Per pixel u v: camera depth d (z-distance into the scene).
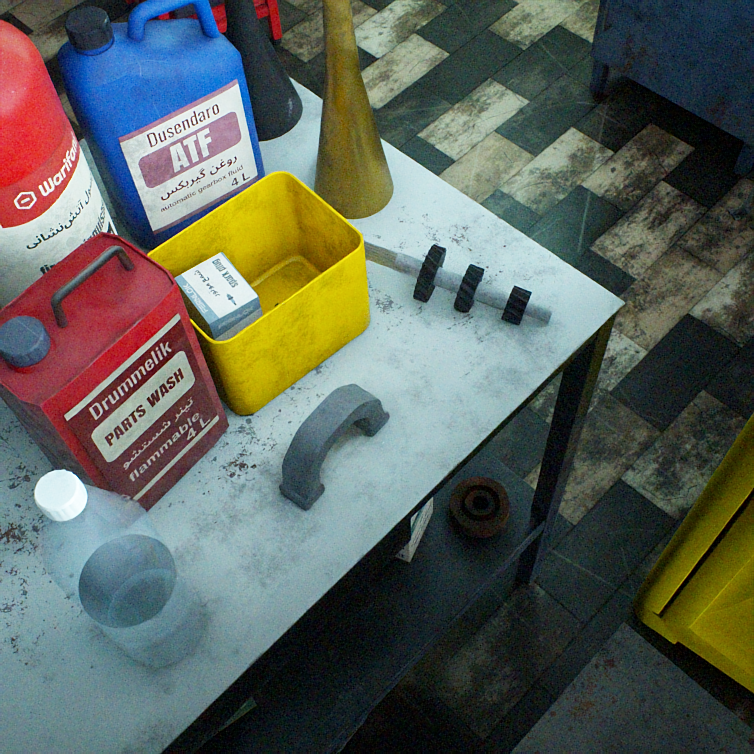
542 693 1.776
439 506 1.626
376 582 1.562
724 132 2.494
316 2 2.858
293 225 1.115
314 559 0.964
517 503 1.621
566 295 1.118
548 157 2.481
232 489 1.009
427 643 1.506
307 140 1.273
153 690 0.904
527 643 1.826
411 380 1.068
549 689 1.779
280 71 1.239
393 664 1.491
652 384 2.110
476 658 1.816
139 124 1.021
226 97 1.066
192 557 0.972
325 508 0.992
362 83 1.070
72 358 0.791
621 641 0.875
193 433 0.979
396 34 2.764
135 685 0.907
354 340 1.101
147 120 1.023
